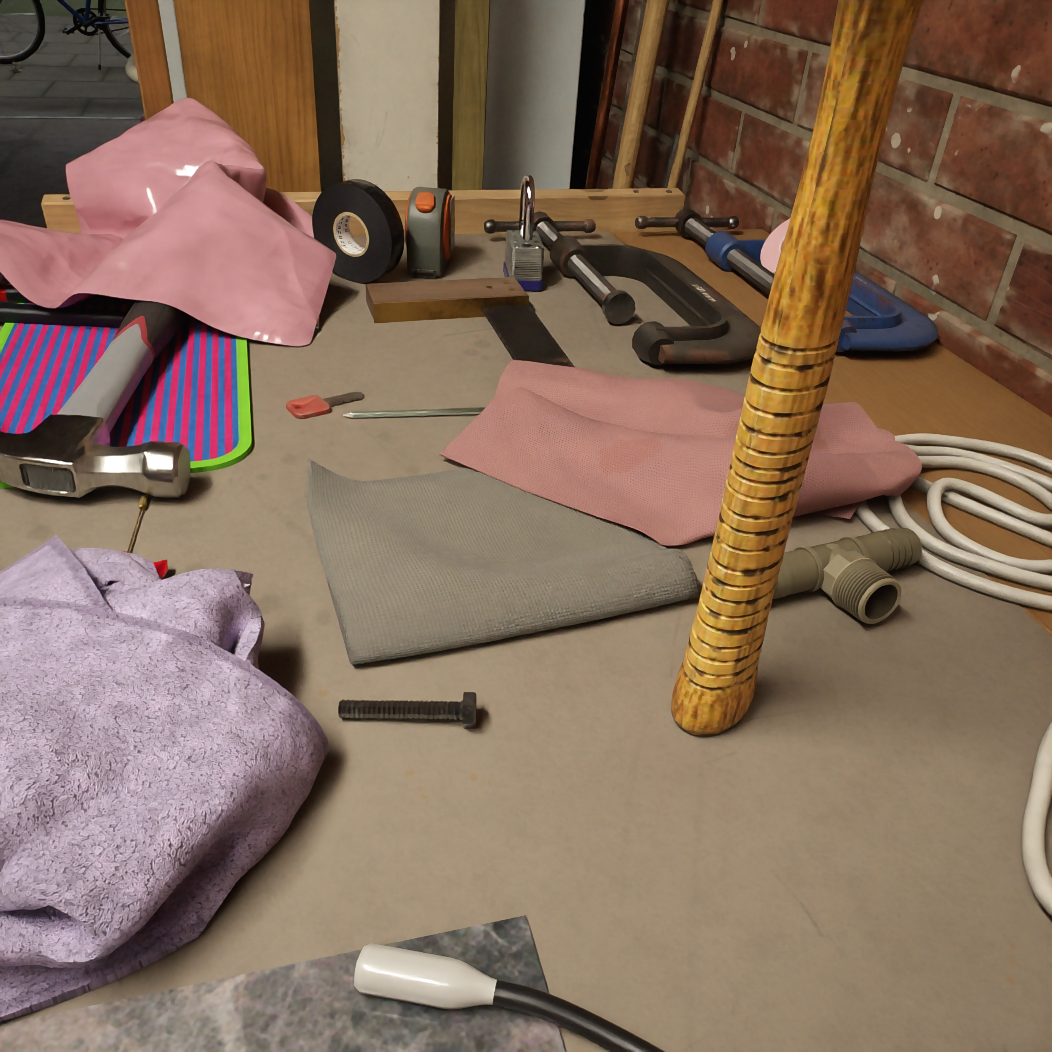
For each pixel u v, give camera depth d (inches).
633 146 43.48
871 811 13.73
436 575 16.72
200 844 11.08
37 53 287.48
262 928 11.65
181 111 32.13
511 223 34.98
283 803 12.41
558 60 49.26
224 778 11.60
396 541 17.79
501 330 27.46
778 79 37.04
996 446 23.20
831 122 9.86
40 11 263.17
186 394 23.23
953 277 28.77
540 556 18.22
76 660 12.38
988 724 15.38
